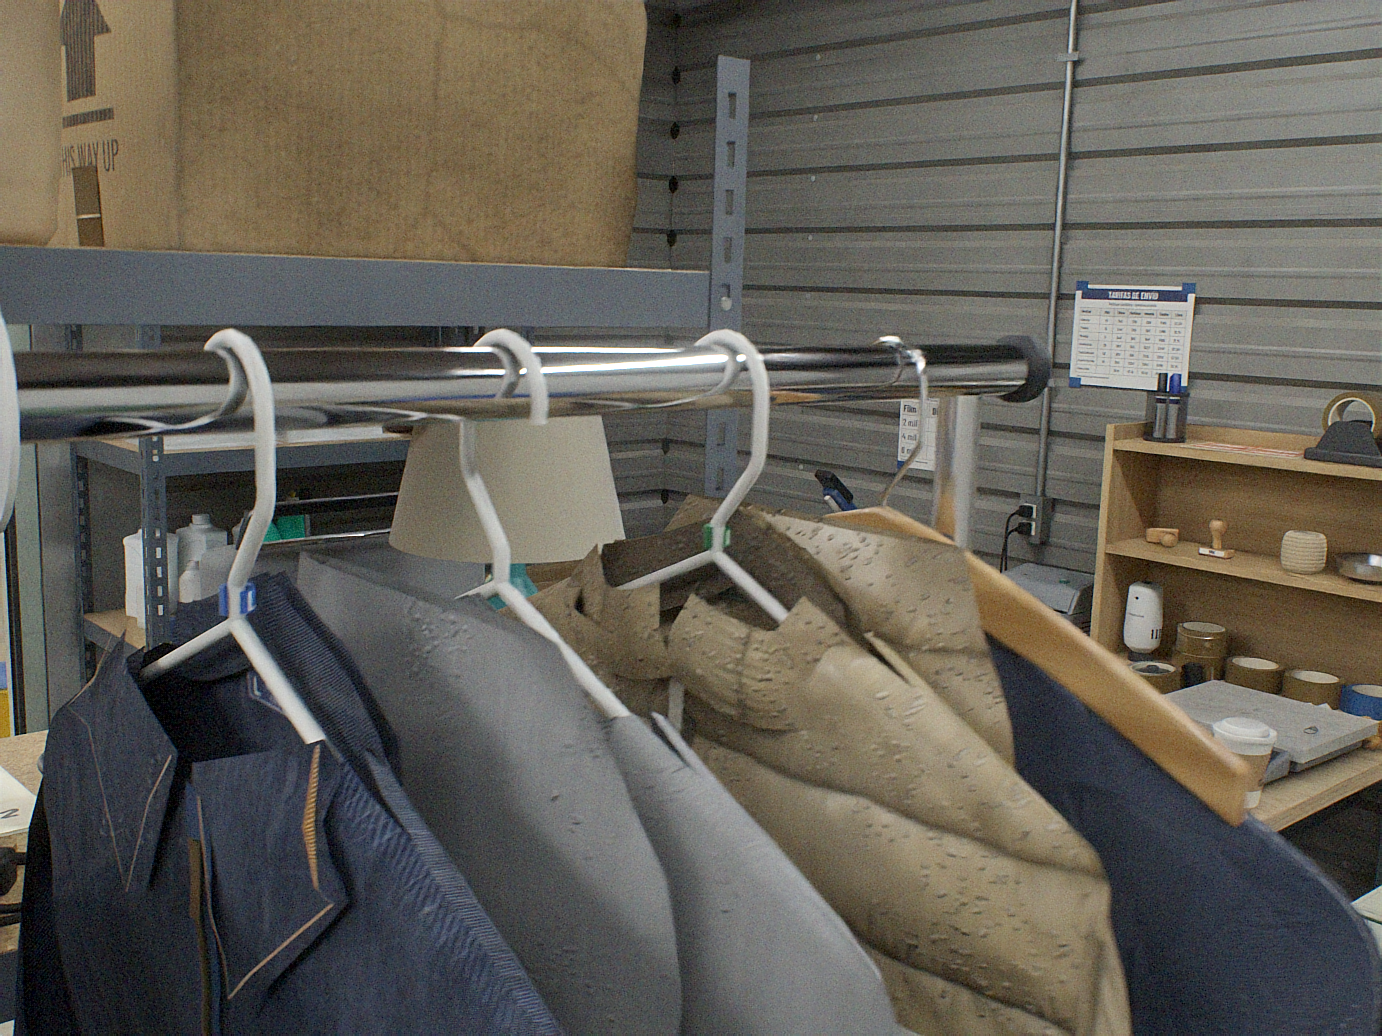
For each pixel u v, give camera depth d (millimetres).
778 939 482
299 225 948
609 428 3973
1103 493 2779
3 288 779
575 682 505
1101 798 671
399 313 946
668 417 4104
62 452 2983
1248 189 2727
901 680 609
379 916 435
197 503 3198
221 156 907
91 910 657
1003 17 3117
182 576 2990
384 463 3528
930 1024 595
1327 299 2632
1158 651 2909
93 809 641
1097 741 681
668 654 683
